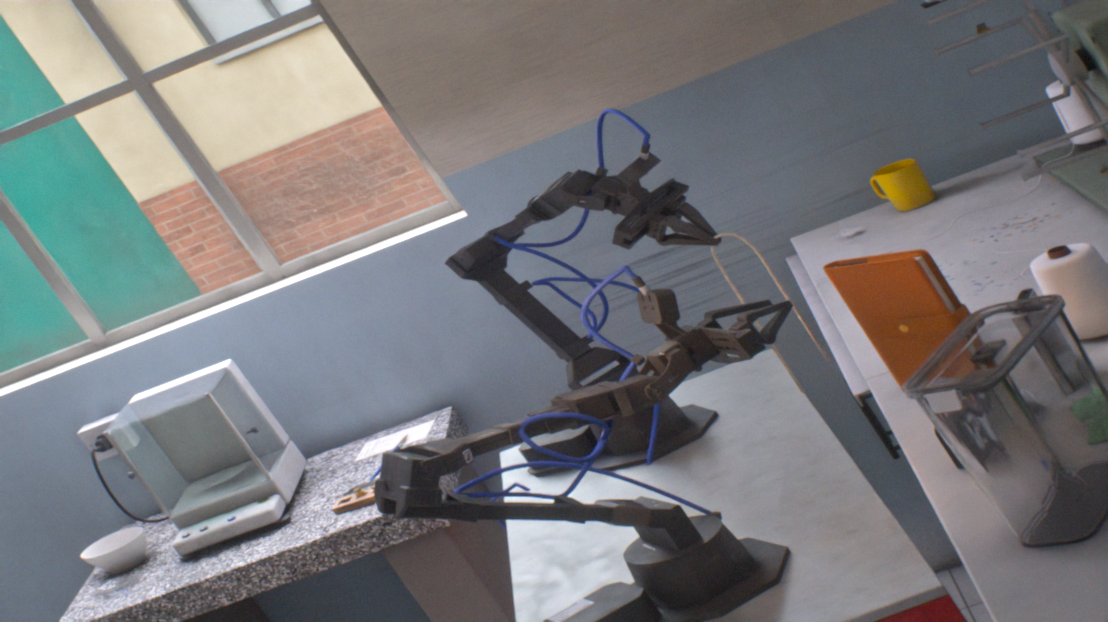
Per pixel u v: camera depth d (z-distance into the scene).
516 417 3.859
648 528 2.308
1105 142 3.305
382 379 3.854
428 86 3.681
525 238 3.753
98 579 3.642
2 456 3.956
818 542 2.320
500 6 3.629
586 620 2.248
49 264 3.921
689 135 3.674
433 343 3.826
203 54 3.779
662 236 2.636
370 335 3.830
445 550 3.387
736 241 3.727
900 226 3.424
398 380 3.853
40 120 3.838
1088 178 3.161
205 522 3.551
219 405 3.706
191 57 3.782
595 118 3.677
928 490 2.230
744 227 3.718
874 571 2.177
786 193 3.694
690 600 2.272
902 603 2.083
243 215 3.868
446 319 3.810
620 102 3.665
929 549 3.880
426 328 3.818
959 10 2.884
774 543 2.351
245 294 3.906
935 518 3.861
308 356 3.851
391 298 3.805
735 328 2.306
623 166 3.700
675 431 2.906
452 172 3.725
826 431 2.683
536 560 2.650
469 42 3.652
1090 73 2.955
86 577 4.021
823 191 3.688
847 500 2.411
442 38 3.653
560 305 3.787
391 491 2.197
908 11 3.582
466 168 3.721
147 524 3.894
